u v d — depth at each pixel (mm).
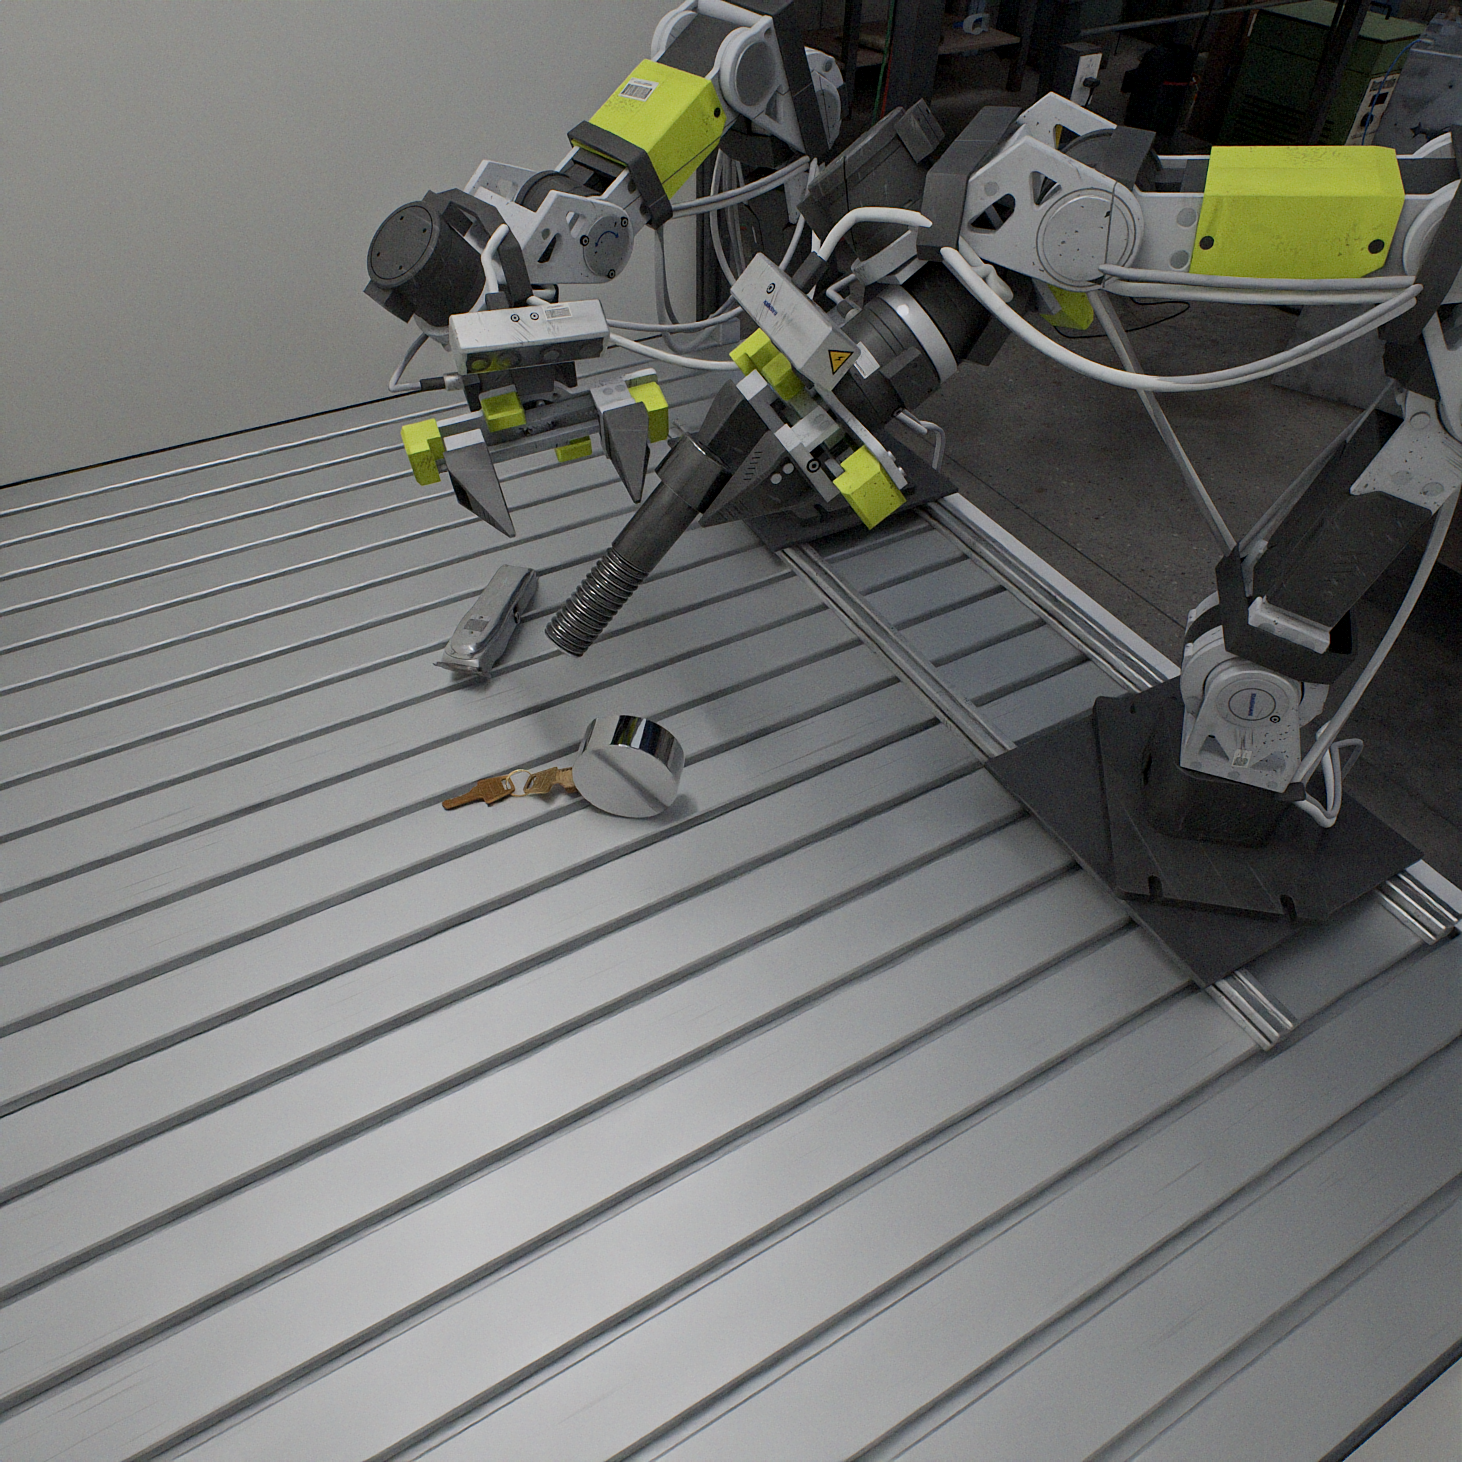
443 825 732
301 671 840
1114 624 904
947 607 917
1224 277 458
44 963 650
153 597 901
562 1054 614
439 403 1142
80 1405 488
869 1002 641
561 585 923
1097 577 2370
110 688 822
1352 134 3643
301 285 1034
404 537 971
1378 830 710
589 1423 486
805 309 502
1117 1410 494
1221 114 4095
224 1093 595
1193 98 4663
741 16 687
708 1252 539
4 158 861
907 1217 553
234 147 934
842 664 857
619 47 1039
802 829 735
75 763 773
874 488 513
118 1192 555
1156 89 3658
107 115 876
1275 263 460
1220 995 640
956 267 485
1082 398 2948
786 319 510
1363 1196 565
